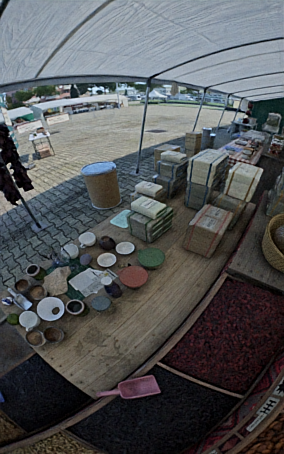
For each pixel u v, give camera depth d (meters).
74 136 6.586
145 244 1.017
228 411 0.217
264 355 0.369
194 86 2.548
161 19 0.433
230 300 0.572
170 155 1.185
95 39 0.597
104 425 0.193
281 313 0.487
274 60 1.125
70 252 0.970
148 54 1.004
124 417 0.225
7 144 1.033
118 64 1.127
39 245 1.939
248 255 0.713
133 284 0.743
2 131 0.945
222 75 1.952
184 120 9.120
